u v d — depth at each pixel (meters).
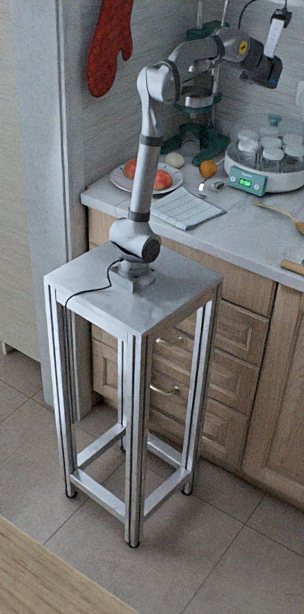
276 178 1.745
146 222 1.408
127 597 1.755
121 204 1.706
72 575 0.238
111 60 1.565
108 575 1.807
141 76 1.252
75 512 1.975
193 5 1.869
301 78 1.829
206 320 1.581
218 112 2.051
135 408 1.491
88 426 2.261
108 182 1.805
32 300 2.231
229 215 1.684
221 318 1.711
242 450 1.938
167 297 1.446
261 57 1.442
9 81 1.756
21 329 2.370
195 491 2.057
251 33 1.846
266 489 2.058
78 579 0.237
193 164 1.925
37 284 1.991
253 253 1.540
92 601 0.230
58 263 1.875
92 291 1.452
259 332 1.649
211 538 1.920
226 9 1.730
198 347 1.650
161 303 1.427
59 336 1.578
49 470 2.099
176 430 2.074
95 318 1.431
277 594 1.778
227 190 1.798
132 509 1.749
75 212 1.770
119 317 1.381
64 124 1.590
